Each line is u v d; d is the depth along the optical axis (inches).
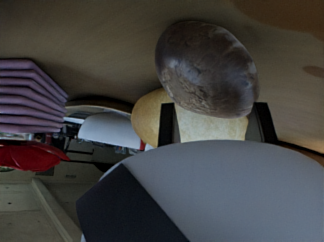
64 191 297.56
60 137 159.61
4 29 2.11
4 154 5.60
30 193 252.47
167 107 2.10
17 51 3.34
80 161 342.65
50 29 2.46
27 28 2.28
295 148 7.01
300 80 2.45
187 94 2.53
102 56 3.91
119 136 11.26
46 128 7.39
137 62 4.06
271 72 2.69
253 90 2.09
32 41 2.90
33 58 3.98
